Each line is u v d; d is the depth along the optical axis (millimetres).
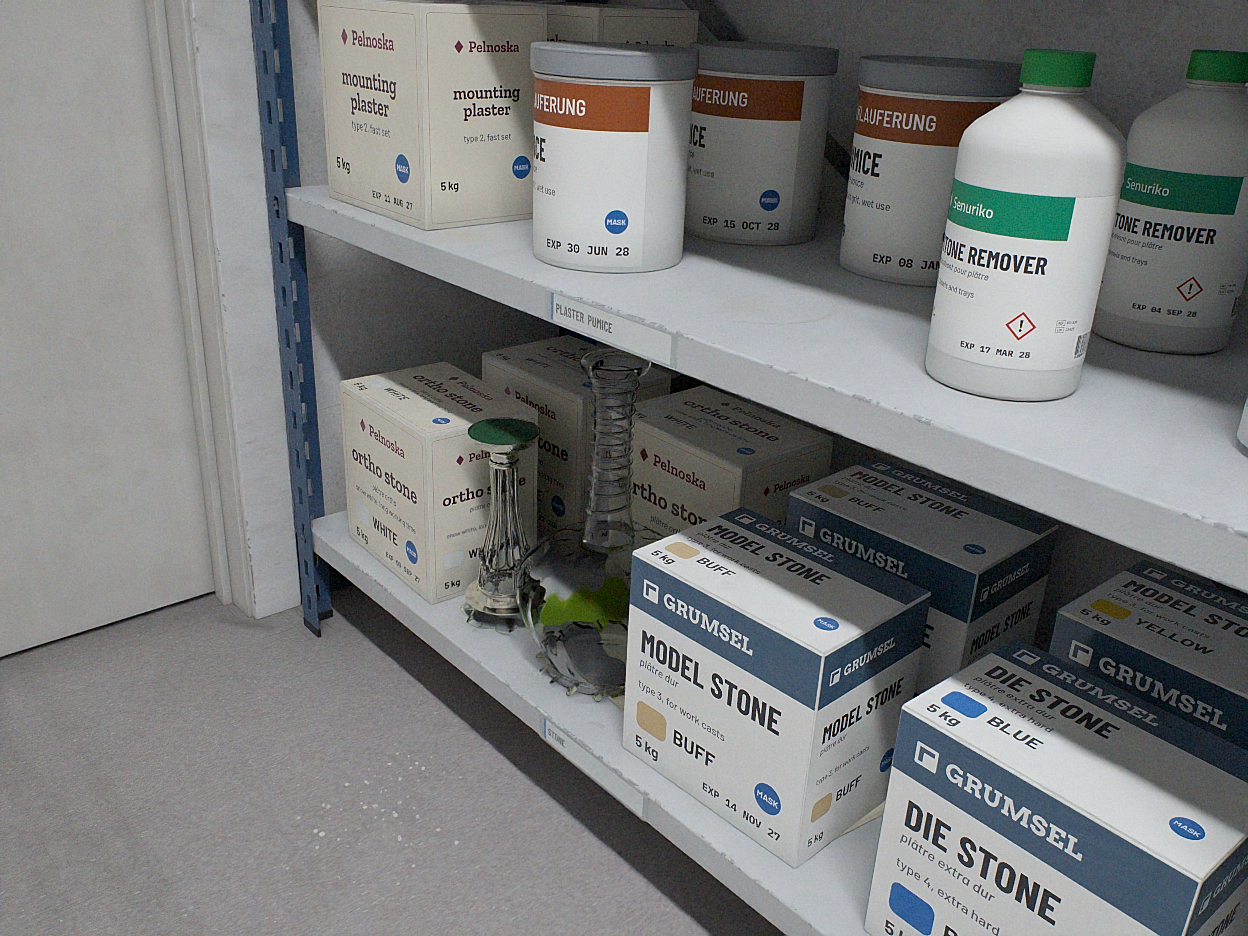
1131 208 770
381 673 1354
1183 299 763
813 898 847
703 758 923
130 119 1236
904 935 789
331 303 1387
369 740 1235
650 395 1333
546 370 1343
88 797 1133
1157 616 862
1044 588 1030
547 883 1051
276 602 1464
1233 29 890
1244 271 768
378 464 1243
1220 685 782
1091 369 742
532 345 1432
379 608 1492
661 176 913
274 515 1419
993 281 653
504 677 1097
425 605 1216
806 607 852
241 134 1233
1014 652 806
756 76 992
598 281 905
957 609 941
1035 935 699
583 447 1287
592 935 996
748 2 1252
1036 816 678
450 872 1059
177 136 1246
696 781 937
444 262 993
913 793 751
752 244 1053
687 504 1172
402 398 1234
